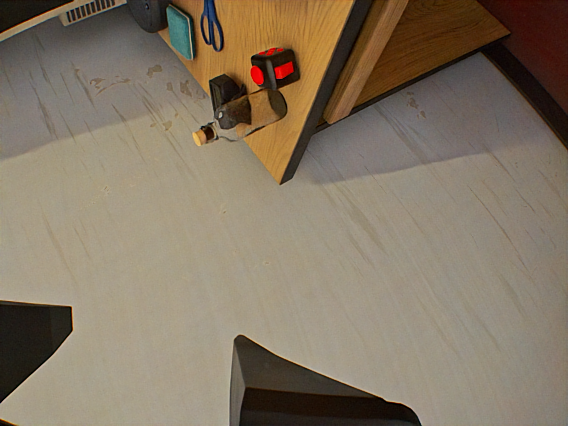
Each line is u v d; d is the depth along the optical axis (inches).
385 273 20.92
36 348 4.44
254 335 18.49
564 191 26.31
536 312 21.36
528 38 29.82
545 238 23.94
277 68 13.71
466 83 29.10
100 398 16.02
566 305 21.95
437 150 25.31
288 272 20.11
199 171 21.74
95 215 19.70
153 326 17.89
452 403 18.29
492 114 28.13
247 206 21.31
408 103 26.72
